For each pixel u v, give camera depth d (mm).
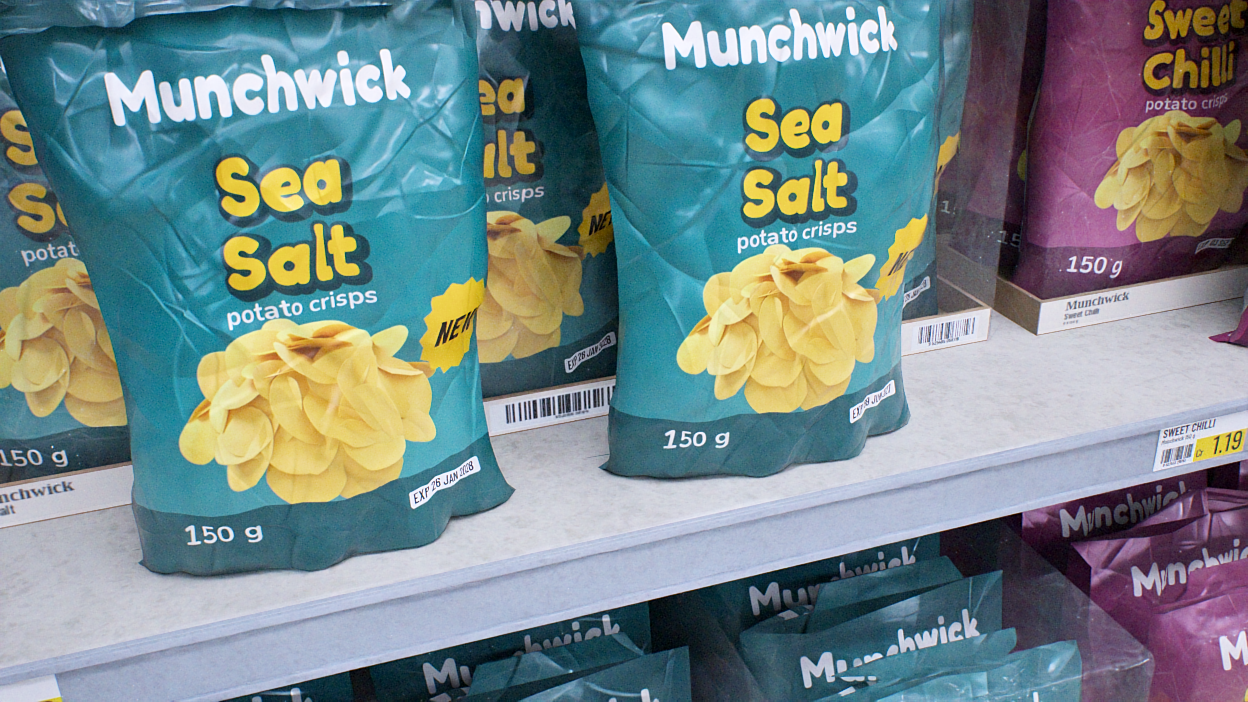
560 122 593
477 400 555
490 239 603
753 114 517
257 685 519
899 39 541
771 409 576
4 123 514
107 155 449
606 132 524
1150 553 758
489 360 628
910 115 545
